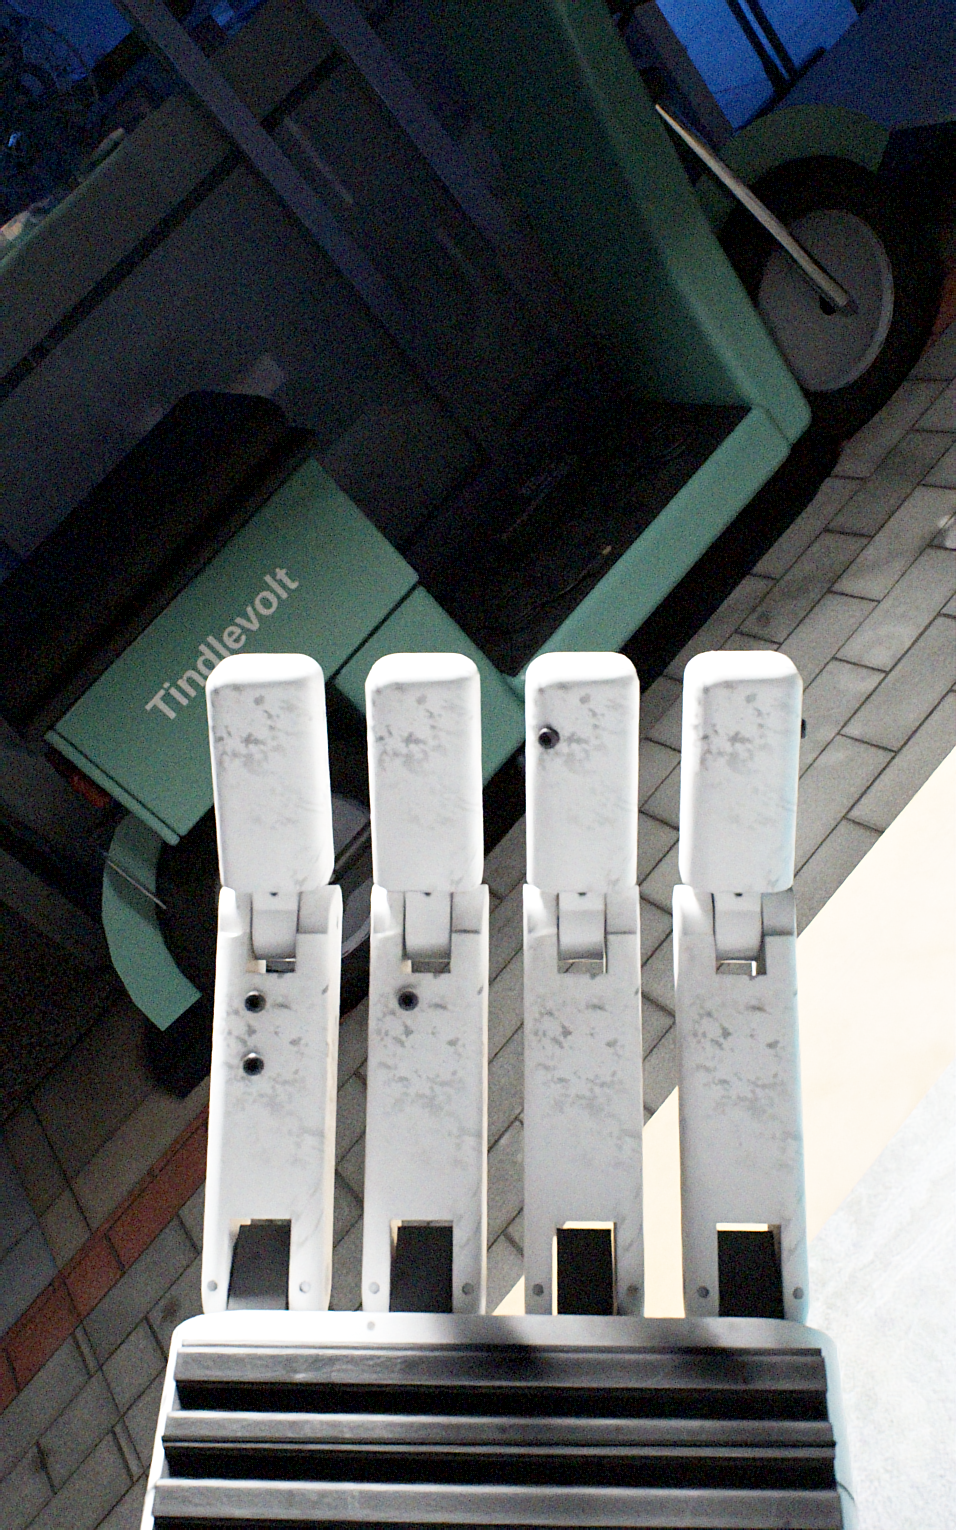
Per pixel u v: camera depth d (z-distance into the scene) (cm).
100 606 161.6
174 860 185.8
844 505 213.7
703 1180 18.0
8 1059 245.0
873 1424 42.9
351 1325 16.9
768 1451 15.5
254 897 19.0
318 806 18.6
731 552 223.4
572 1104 18.2
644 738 206.5
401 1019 18.5
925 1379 42.9
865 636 190.0
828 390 217.0
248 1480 15.6
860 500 211.2
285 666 18.1
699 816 18.3
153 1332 187.8
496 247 261.6
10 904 238.1
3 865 236.0
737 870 18.4
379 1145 18.3
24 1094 247.9
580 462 207.9
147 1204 206.2
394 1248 18.5
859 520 208.0
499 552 210.5
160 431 181.6
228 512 166.0
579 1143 18.1
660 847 187.5
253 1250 18.3
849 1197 48.5
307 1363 16.3
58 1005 246.9
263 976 18.7
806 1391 16.0
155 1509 15.3
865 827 168.2
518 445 277.7
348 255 253.5
